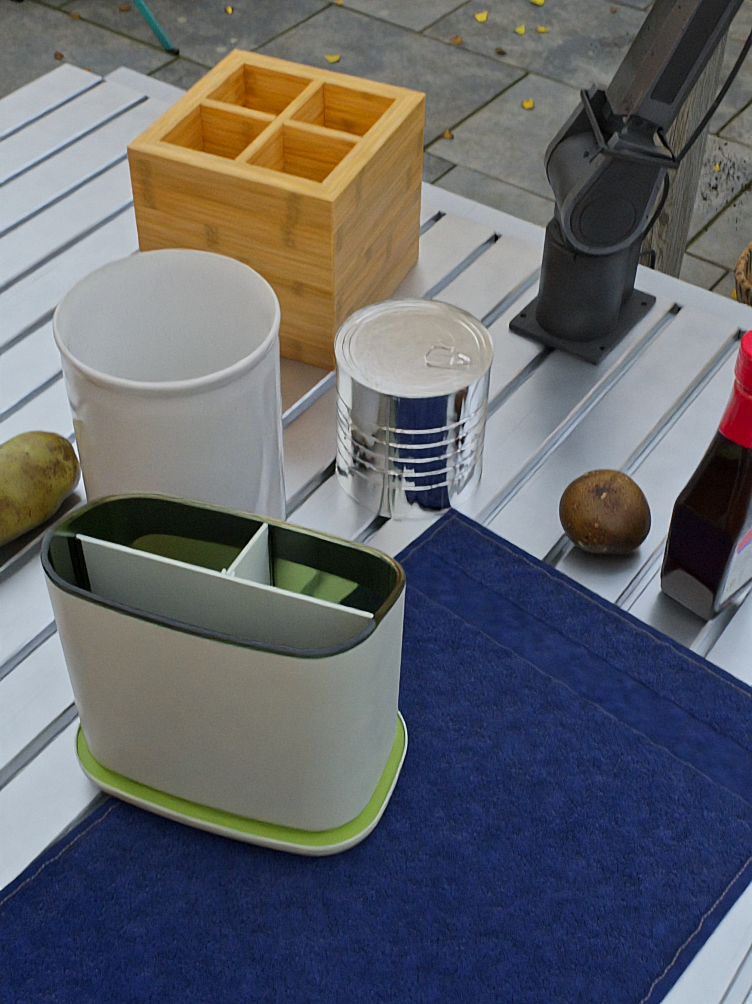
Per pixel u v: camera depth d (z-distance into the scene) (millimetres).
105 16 3111
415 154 1078
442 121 2803
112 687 701
